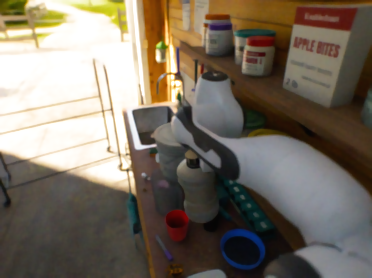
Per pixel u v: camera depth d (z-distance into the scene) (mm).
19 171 3138
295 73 706
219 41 1124
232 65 1017
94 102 5110
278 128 1089
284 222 766
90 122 4306
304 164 351
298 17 660
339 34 563
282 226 753
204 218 934
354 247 310
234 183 1373
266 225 1124
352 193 305
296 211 337
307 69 665
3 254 2127
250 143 430
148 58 4027
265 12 1059
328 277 286
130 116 2302
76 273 1964
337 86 601
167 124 1540
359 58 584
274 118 1106
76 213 2511
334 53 583
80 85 6097
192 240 1134
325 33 595
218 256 1063
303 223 332
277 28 1000
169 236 1146
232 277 938
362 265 298
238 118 588
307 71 666
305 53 661
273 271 315
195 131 518
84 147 3599
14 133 4023
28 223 2410
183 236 1123
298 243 701
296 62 696
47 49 10416
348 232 306
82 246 2178
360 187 316
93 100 5209
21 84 6301
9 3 18903
